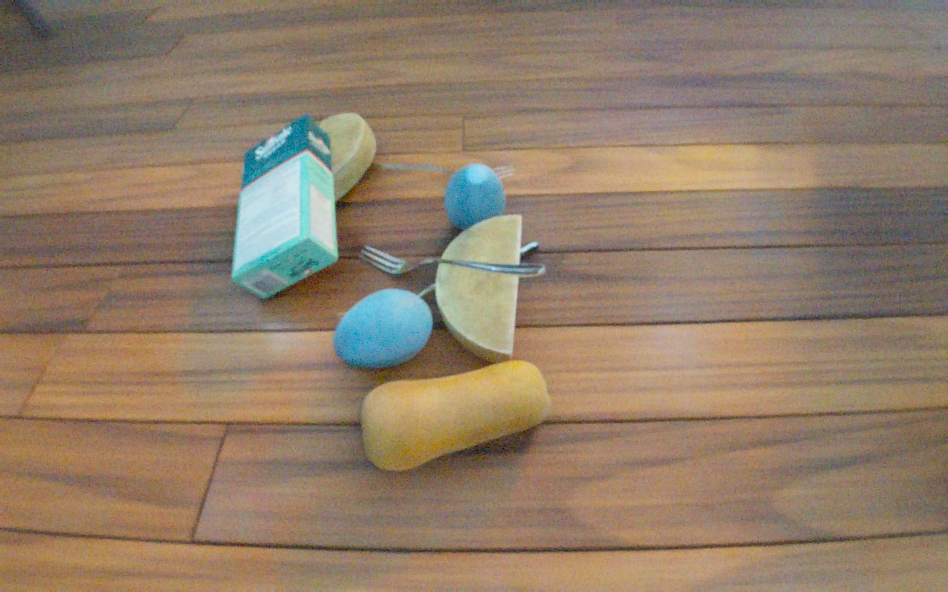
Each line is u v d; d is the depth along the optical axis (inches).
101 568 10.64
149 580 10.47
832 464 11.39
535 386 11.48
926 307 14.20
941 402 12.18
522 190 18.81
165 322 15.41
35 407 13.52
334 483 11.82
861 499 10.80
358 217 18.27
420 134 21.78
